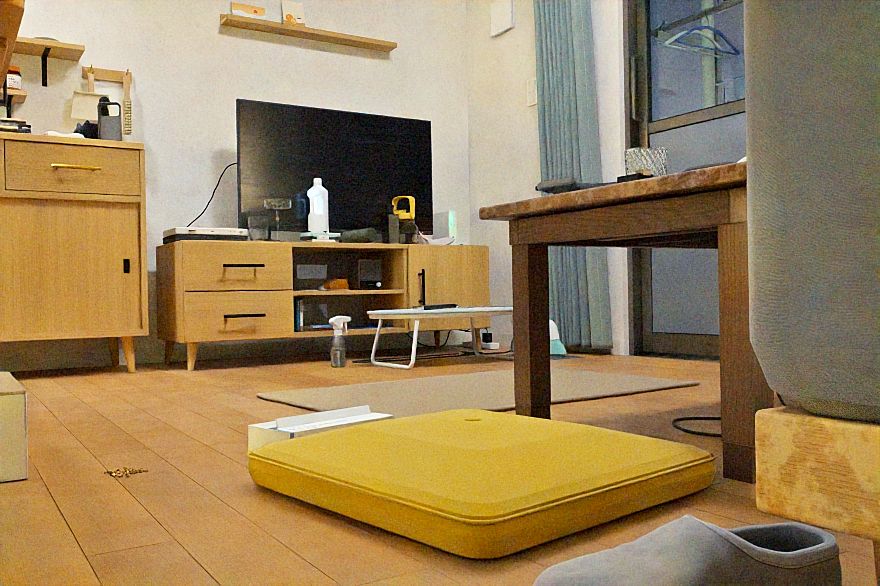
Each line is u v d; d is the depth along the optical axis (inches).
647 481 35.99
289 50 137.30
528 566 29.57
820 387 16.17
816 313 15.96
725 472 42.68
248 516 36.99
